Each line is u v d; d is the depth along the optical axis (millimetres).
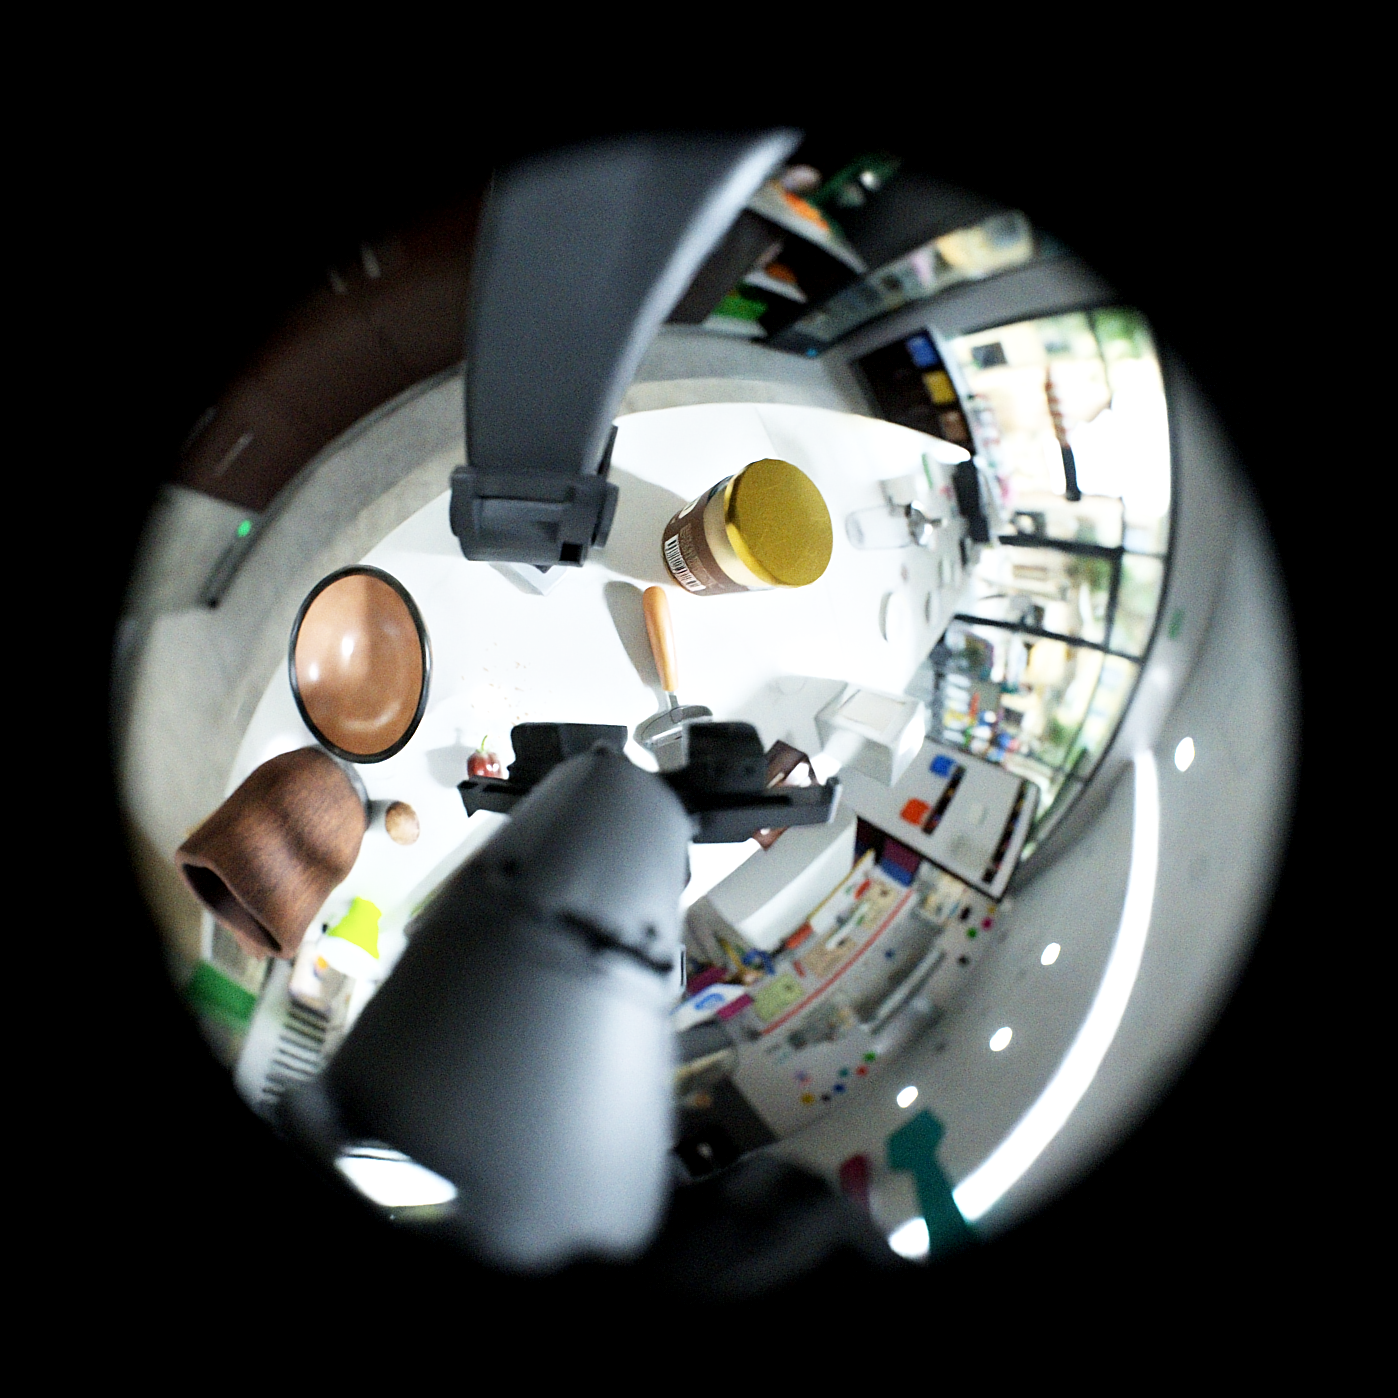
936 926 3466
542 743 111
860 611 424
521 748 112
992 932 2783
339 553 366
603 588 231
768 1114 1803
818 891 836
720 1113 2006
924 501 353
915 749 375
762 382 926
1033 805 955
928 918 3607
